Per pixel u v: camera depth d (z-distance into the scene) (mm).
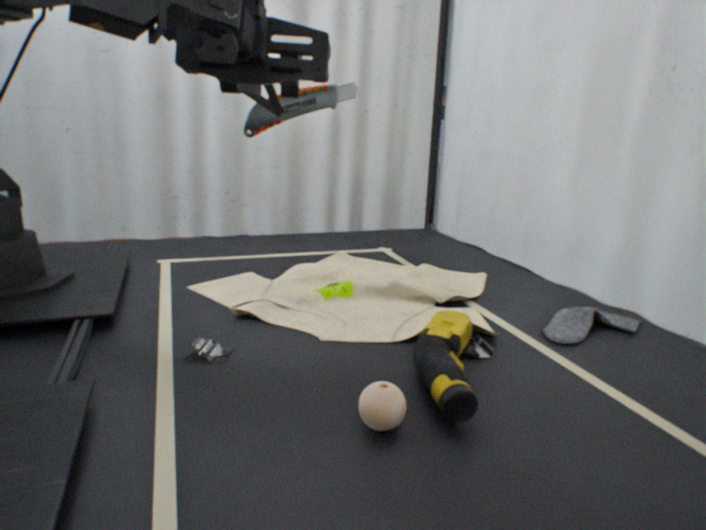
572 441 525
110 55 1176
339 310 856
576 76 980
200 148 1295
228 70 497
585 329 797
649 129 839
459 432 533
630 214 882
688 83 779
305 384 619
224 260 1135
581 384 642
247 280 995
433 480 460
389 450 500
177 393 589
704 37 750
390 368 666
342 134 1407
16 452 438
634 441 528
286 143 1352
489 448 509
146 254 1161
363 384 623
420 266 1074
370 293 913
